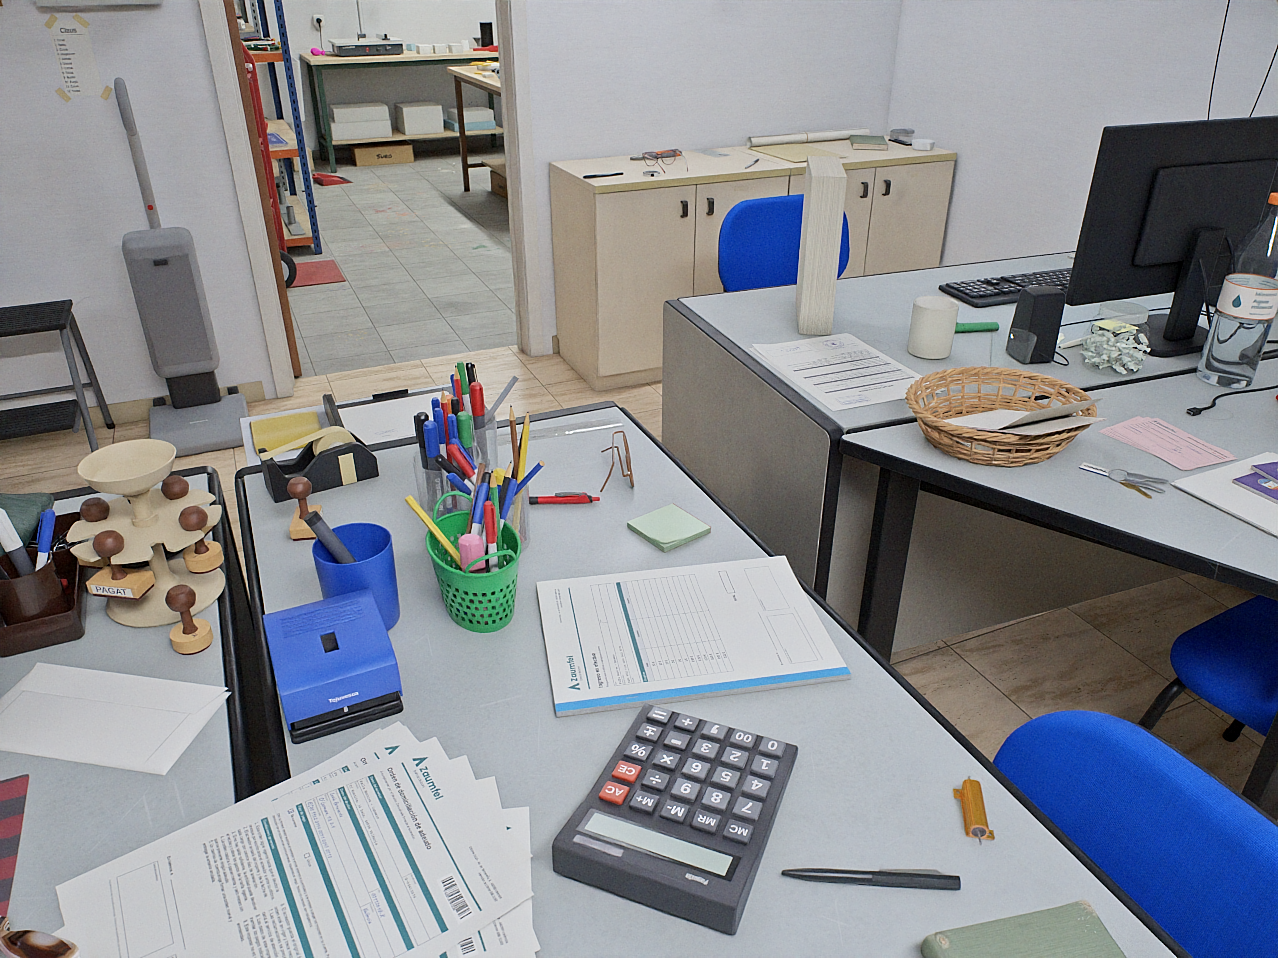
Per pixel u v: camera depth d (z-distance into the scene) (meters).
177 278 2.865
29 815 0.792
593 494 1.271
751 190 3.256
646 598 1.051
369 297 4.365
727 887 0.690
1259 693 1.351
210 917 0.703
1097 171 1.557
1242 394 1.561
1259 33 2.473
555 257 3.523
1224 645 1.444
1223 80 2.586
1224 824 0.734
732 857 0.721
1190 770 0.770
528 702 0.915
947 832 0.776
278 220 4.352
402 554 1.143
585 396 3.368
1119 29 2.844
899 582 1.539
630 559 1.133
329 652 0.870
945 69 3.536
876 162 3.410
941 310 1.648
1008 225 3.406
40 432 2.629
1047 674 2.052
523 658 0.972
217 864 0.745
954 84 3.510
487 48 7.008
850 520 1.611
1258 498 1.247
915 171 3.502
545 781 0.826
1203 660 1.416
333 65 6.633
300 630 0.894
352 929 0.695
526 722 0.890
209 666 0.961
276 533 1.185
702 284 3.343
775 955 0.680
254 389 3.309
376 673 0.866
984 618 1.862
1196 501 1.251
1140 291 1.702
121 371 3.112
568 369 3.590
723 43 3.457
